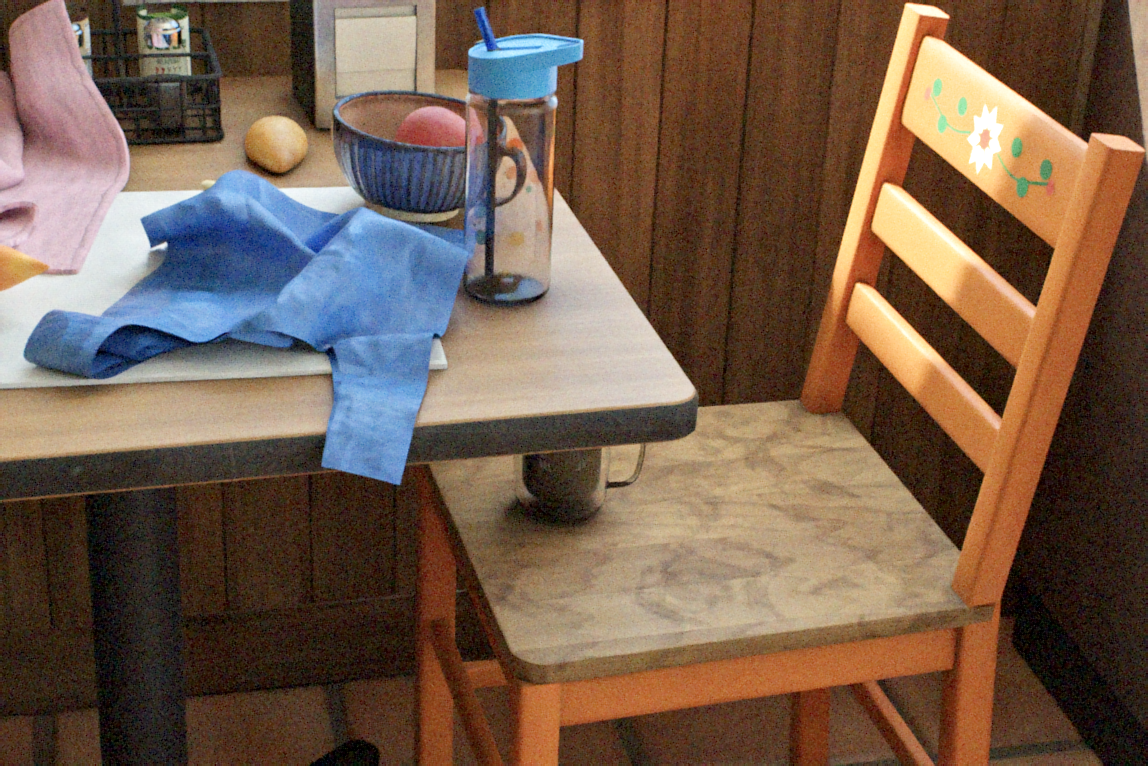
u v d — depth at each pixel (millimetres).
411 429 1421
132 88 2009
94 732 2361
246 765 2316
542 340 1554
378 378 1479
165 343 1480
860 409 2477
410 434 1420
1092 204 1667
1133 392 2244
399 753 2346
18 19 1857
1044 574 2482
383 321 1533
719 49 2235
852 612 1790
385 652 2466
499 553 1853
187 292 1568
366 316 1525
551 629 1747
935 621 1804
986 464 1807
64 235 1670
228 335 1471
